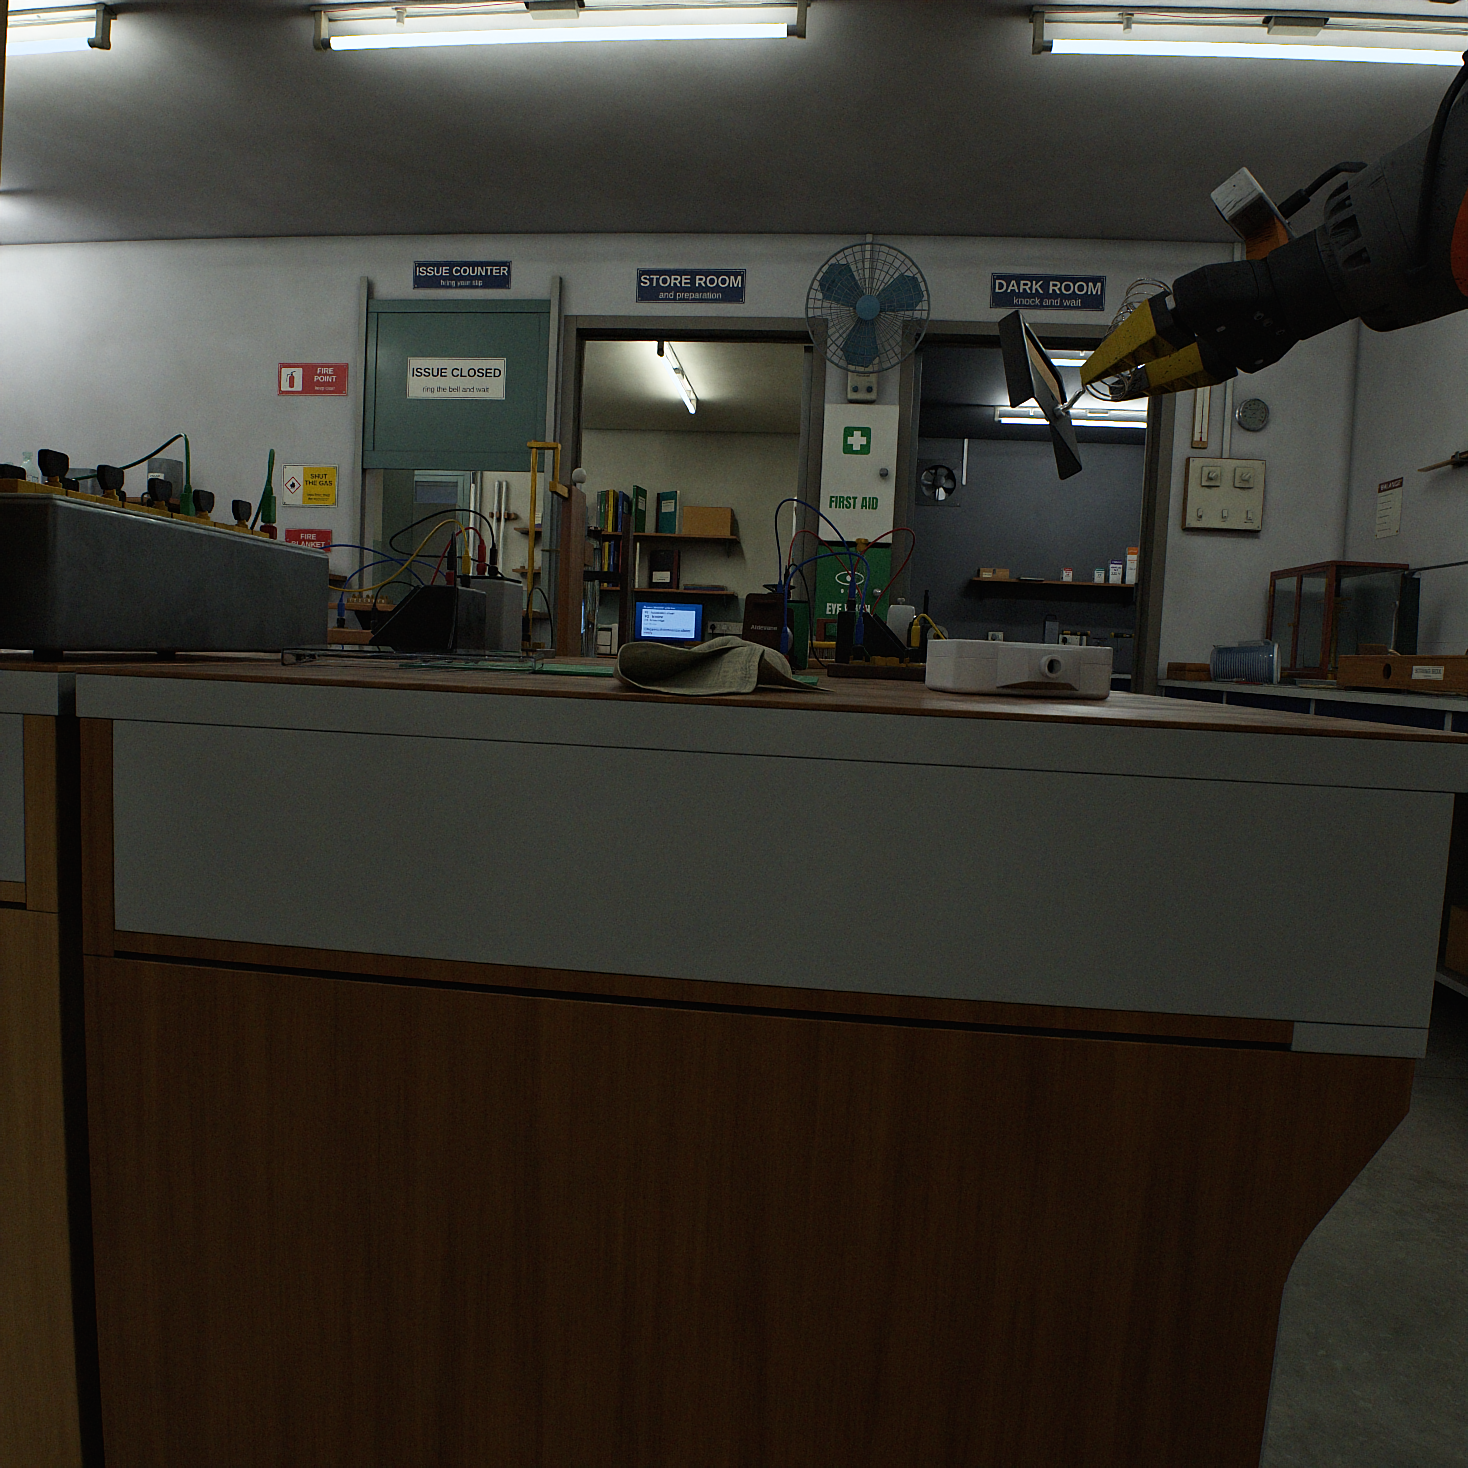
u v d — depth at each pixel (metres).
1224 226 3.353
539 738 0.446
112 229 3.767
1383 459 3.273
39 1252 0.491
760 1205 0.451
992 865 0.430
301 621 0.737
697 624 6.965
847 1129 0.445
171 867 0.468
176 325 3.886
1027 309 3.570
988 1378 0.447
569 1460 0.470
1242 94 2.560
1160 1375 0.439
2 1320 0.497
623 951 0.449
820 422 3.666
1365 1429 1.018
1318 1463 0.971
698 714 0.438
